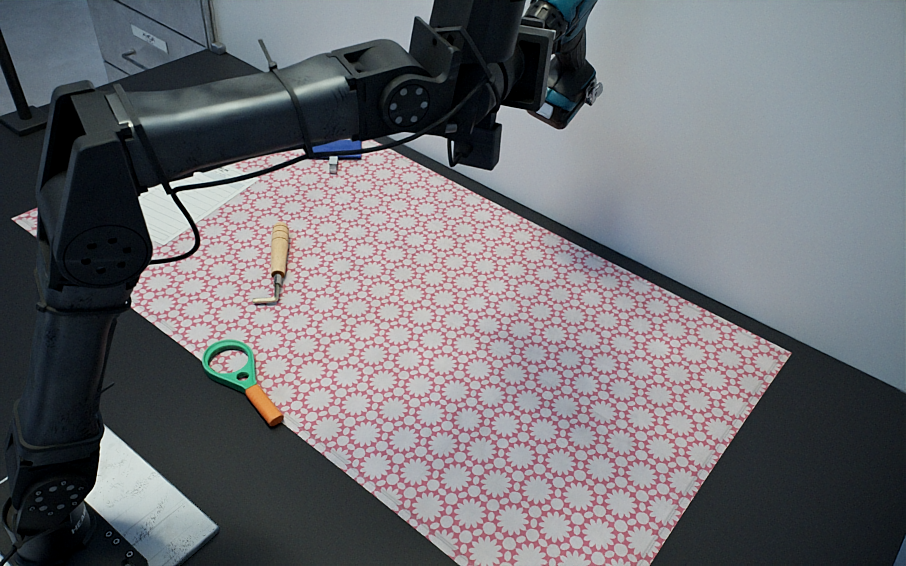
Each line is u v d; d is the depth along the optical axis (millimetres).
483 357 1025
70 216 542
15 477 686
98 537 791
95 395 680
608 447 932
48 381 641
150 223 1186
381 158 1365
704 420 974
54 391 647
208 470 875
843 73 893
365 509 849
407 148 1397
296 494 858
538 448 923
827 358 1071
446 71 630
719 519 874
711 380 1024
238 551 807
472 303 1102
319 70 610
